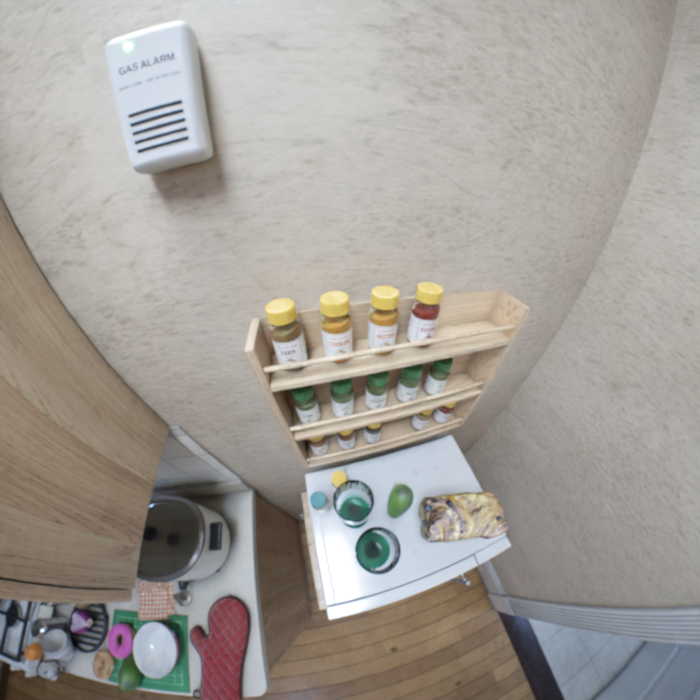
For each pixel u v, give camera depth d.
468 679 0.552
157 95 0.094
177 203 0.178
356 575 0.399
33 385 0.134
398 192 0.235
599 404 0.449
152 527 0.386
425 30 0.115
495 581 0.858
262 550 0.642
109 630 0.253
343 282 0.299
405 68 0.143
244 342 0.319
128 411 0.287
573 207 0.291
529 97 0.167
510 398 0.784
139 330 0.251
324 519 0.500
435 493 0.547
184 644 0.296
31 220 0.113
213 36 0.089
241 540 0.558
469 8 0.097
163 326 0.261
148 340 0.265
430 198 0.247
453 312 0.384
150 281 0.218
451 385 0.495
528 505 0.707
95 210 0.145
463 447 1.045
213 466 0.536
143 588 0.377
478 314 0.405
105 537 0.170
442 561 0.414
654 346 0.303
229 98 0.131
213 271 0.239
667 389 0.279
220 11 0.075
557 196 0.272
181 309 0.255
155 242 0.194
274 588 0.604
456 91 0.163
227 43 0.097
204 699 0.193
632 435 0.357
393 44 0.124
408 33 0.117
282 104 0.148
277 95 0.142
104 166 0.125
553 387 0.599
